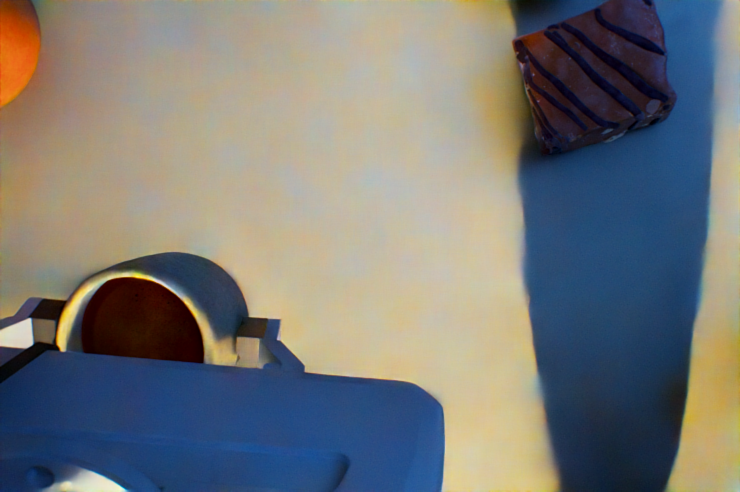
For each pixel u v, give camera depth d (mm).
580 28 344
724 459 368
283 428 217
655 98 341
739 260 367
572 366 373
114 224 387
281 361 260
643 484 371
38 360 233
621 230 371
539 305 374
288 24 381
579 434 373
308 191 381
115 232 387
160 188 386
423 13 376
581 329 372
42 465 179
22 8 348
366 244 379
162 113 385
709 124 368
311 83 380
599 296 372
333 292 380
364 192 379
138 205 387
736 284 367
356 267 379
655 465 370
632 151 370
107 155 388
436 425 226
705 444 369
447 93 376
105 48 387
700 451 369
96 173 388
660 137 369
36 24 359
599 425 372
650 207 370
